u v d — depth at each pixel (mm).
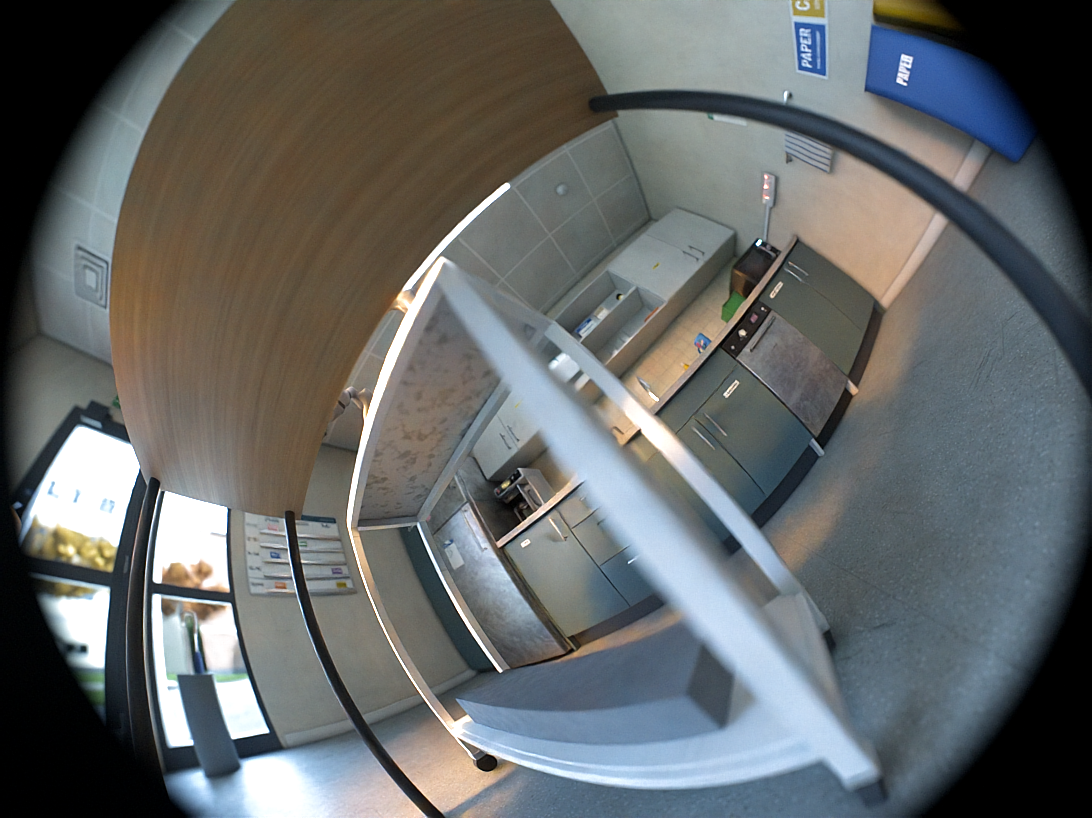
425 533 841
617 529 143
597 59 649
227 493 238
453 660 1273
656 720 111
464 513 1625
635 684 181
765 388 1057
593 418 181
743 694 100
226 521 560
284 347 257
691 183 1490
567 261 2351
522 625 1191
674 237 1846
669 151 1307
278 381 276
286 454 355
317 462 1750
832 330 872
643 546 132
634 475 145
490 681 402
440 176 254
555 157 1455
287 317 236
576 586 1221
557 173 1585
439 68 104
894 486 214
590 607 1142
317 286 248
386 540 1858
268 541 823
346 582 1194
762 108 78
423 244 322
